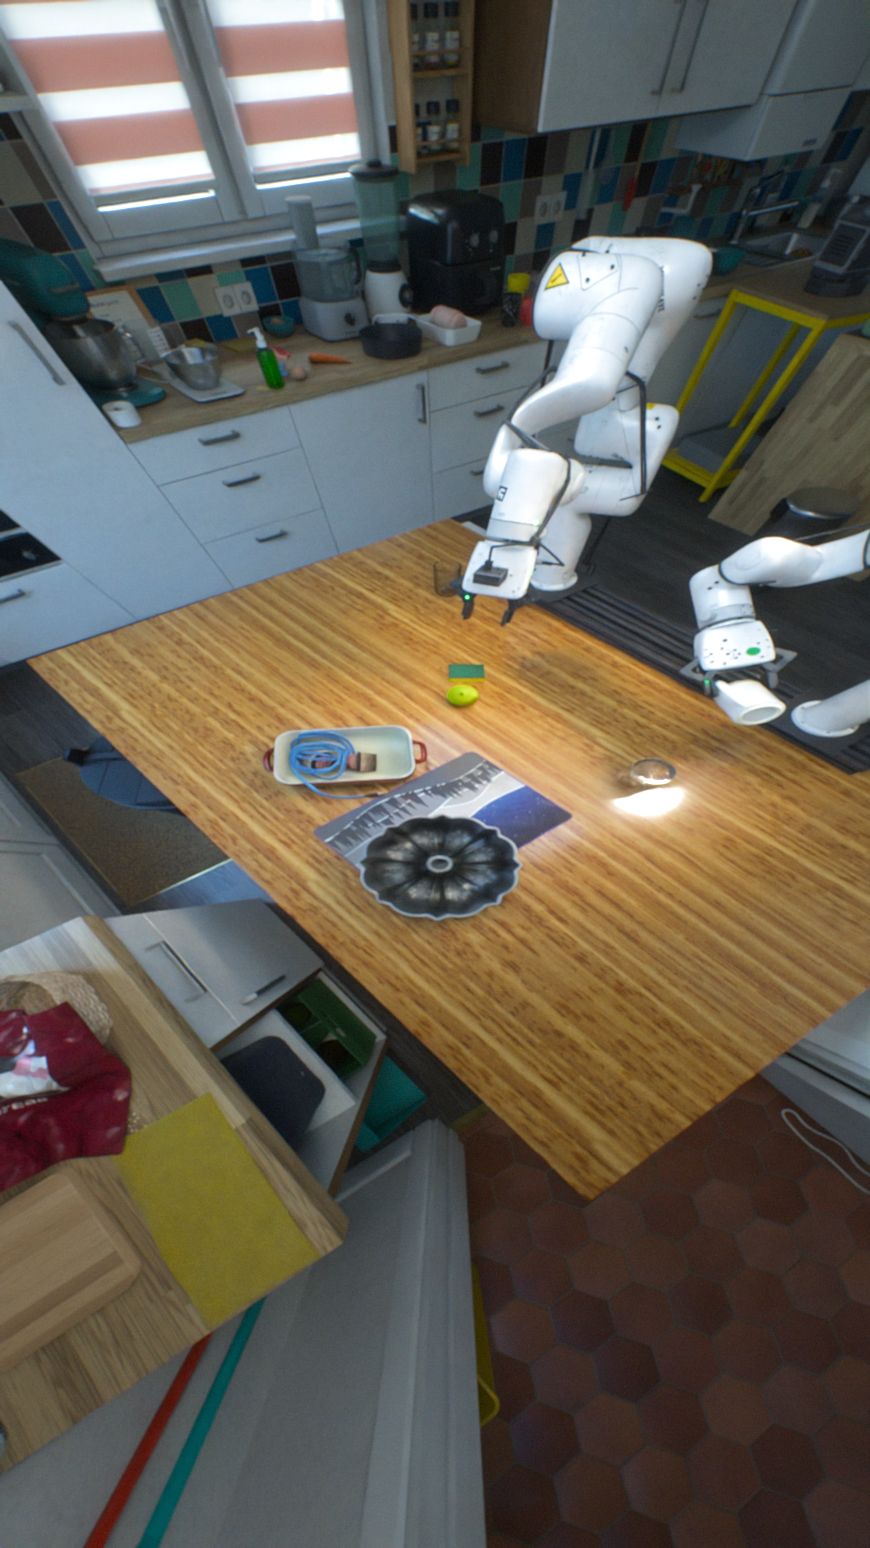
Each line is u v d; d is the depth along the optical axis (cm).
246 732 94.1
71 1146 57.9
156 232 135.5
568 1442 101.2
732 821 85.0
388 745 91.3
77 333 125.8
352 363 155.4
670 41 129.9
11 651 186.7
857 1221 118.0
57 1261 51.9
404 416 174.6
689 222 193.5
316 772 83.6
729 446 241.7
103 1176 56.7
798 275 187.7
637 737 93.5
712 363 224.8
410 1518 48.9
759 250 204.2
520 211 169.7
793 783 88.6
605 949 74.7
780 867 81.0
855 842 83.1
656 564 234.1
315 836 83.7
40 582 166.6
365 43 123.9
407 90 128.5
